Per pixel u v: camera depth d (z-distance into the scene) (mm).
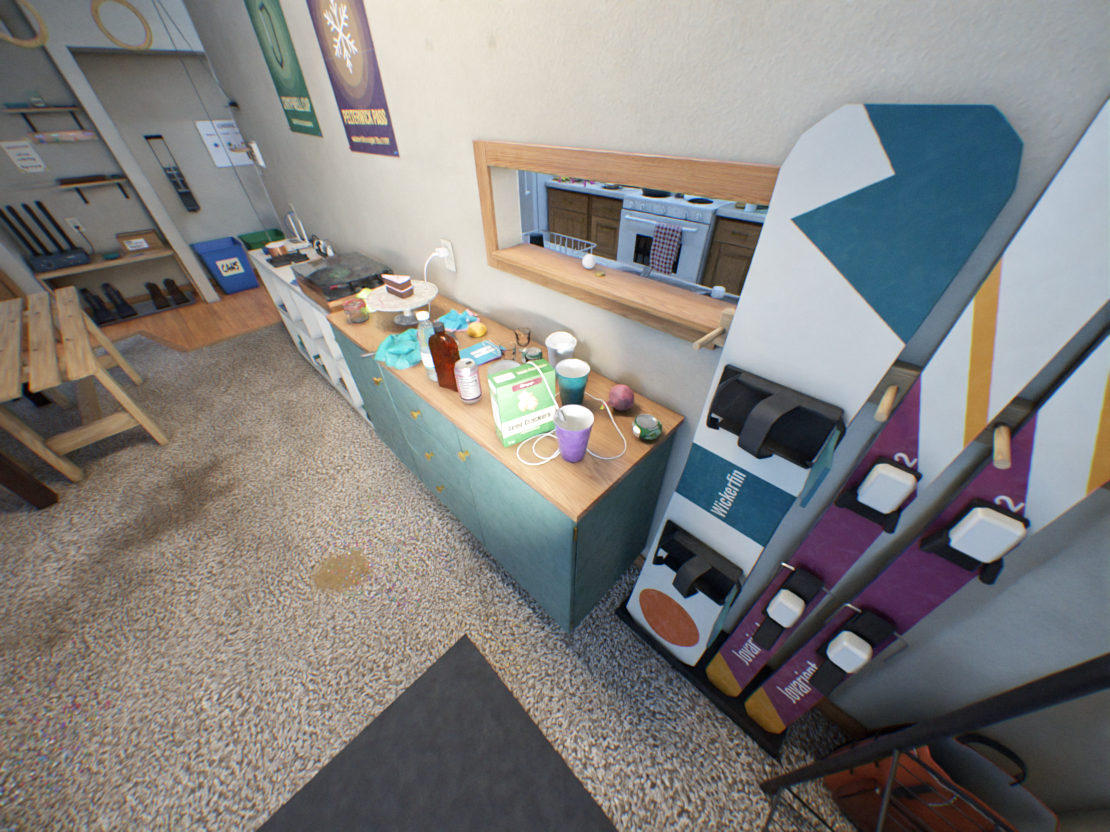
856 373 671
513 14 849
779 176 633
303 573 1598
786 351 737
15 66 2745
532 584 1272
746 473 892
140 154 3330
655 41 684
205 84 3414
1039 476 553
